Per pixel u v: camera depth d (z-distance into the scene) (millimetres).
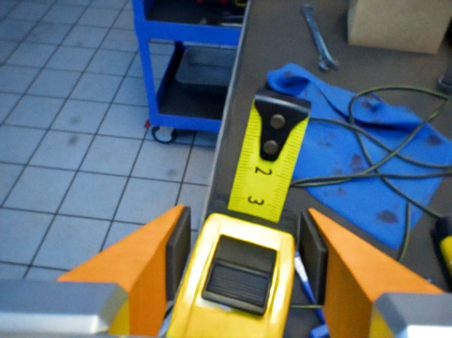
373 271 77
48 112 1775
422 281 73
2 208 1444
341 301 82
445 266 388
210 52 1753
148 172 1569
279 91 539
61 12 2322
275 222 127
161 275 92
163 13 1353
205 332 101
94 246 1356
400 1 573
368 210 427
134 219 1428
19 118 1746
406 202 435
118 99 1843
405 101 546
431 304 57
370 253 87
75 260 1321
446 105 543
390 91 559
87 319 51
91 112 1782
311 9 687
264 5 705
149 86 1418
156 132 1623
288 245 117
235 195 128
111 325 53
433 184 452
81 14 2314
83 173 1557
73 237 1376
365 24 605
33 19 2266
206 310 102
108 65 2007
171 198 1492
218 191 440
